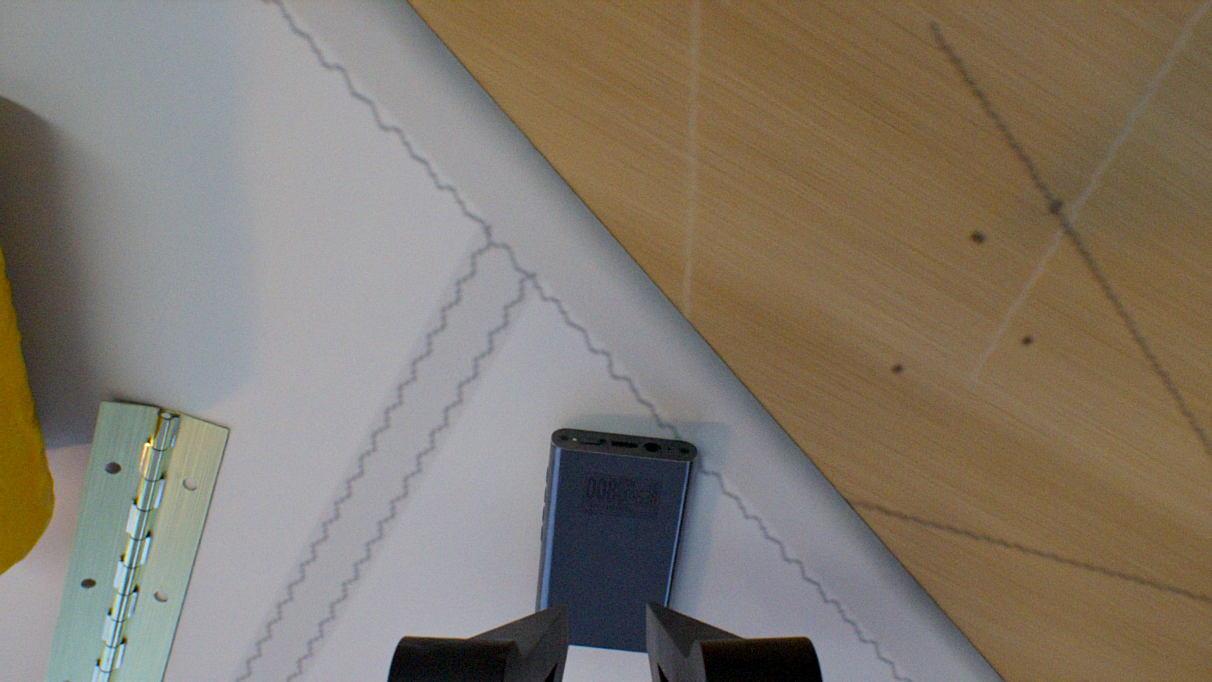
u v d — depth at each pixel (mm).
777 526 373
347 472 370
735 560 380
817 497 366
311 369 352
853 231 323
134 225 332
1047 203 316
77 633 402
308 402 358
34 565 395
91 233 333
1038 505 364
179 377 356
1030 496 363
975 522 369
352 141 316
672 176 317
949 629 390
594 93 307
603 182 319
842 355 342
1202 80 298
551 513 360
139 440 364
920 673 400
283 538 384
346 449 366
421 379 352
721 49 300
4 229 334
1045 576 378
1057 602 383
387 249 332
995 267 326
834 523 371
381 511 377
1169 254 322
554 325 341
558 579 372
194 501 377
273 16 301
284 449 367
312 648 408
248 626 404
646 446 354
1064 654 393
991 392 345
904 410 350
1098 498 362
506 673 193
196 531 383
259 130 316
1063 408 347
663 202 321
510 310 339
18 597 403
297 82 309
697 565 382
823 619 390
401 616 399
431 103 310
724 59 301
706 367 345
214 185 324
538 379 350
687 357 344
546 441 361
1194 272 324
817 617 390
